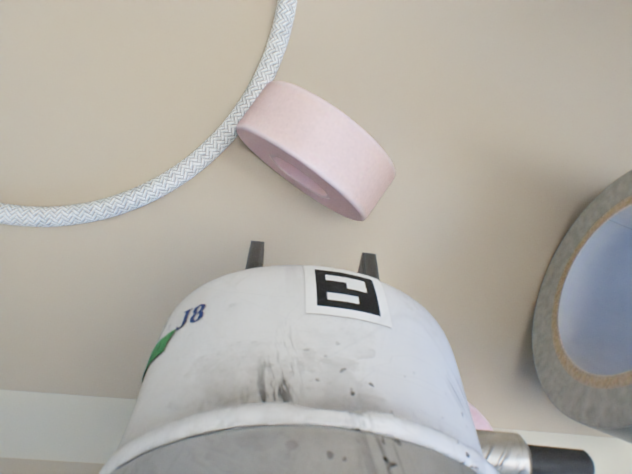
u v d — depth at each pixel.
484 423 0.237
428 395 0.098
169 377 0.100
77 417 0.249
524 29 0.269
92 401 0.250
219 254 0.256
